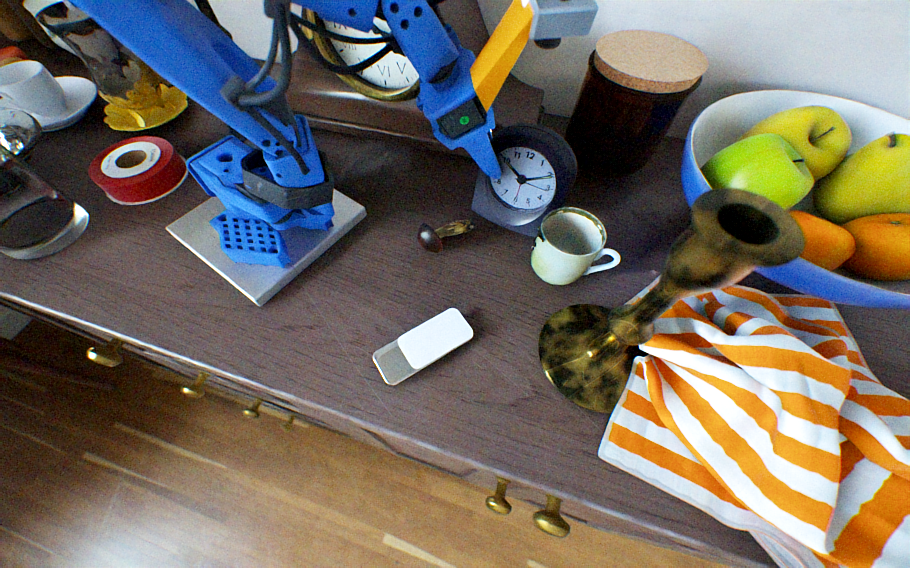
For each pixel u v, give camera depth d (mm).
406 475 992
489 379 283
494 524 933
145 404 1092
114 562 890
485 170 312
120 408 1086
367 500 961
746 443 238
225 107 202
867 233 278
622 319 230
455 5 322
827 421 202
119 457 1015
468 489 975
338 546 908
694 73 303
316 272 337
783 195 280
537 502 789
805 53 353
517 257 347
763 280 333
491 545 910
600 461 253
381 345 298
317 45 345
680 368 269
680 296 184
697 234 155
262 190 272
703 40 369
